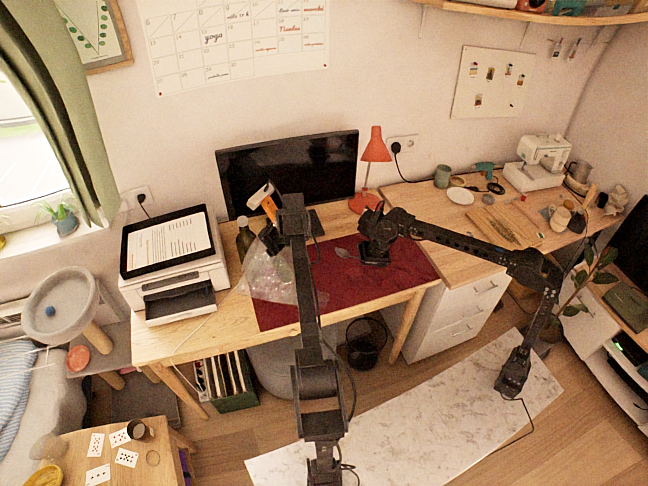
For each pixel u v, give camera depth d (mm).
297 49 1037
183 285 1085
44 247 1087
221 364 1556
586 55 1406
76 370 1173
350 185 1323
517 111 1538
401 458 922
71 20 715
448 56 1222
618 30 1356
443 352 1814
